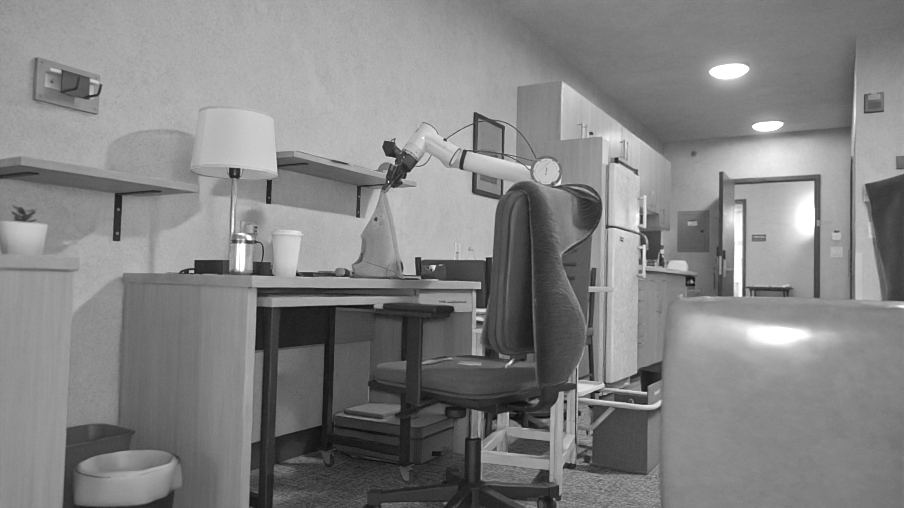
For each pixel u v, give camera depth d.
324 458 2.602
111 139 2.049
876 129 4.672
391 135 3.321
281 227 2.670
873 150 4.675
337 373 2.967
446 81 3.781
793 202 9.343
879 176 4.650
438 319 2.944
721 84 5.950
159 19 2.193
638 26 4.670
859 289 4.677
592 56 5.304
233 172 2.183
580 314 1.733
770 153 7.748
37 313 1.380
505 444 2.746
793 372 1.134
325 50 2.896
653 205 6.593
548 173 2.362
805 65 5.395
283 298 1.857
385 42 3.276
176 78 2.249
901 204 4.473
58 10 1.911
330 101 2.925
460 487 1.965
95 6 2.006
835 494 1.098
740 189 9.708
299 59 2.758
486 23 4.205
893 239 4.485
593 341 4.235
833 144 7.422
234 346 1.794
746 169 7.873
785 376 1.139
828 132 7.453
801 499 1.119
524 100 4.568
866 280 4.660
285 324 2.410
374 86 3.200
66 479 1.693
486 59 4.206
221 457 1.800
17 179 1.803
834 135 7.421
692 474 1.197
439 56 3.715
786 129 7.555
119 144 2.072
